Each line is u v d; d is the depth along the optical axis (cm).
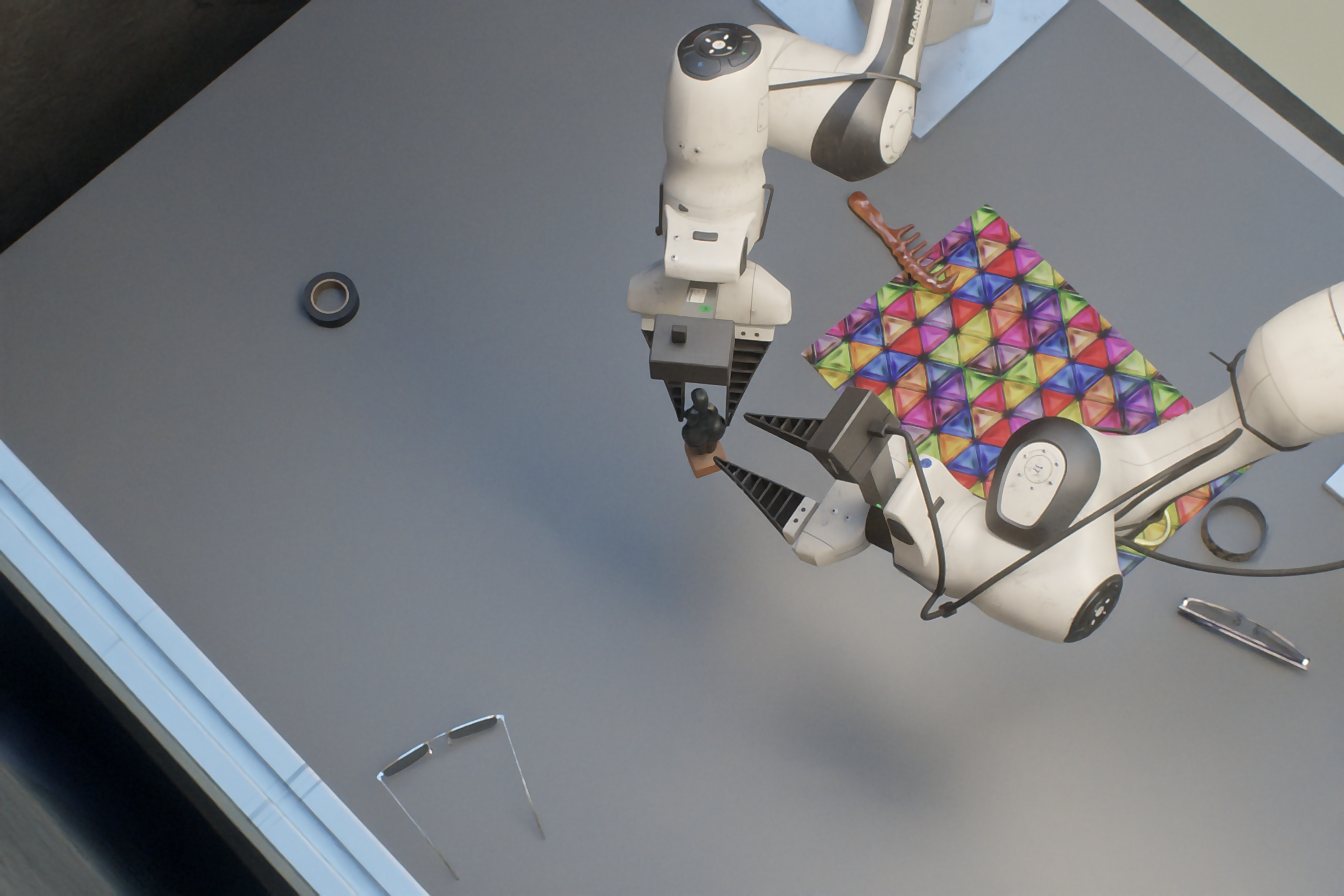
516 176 242.8
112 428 233.3
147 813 164.1
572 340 235.7
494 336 236.1
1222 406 178.7
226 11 306.5
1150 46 246.8
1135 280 236.8
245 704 110.2
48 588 112.6
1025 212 239.9
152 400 234.3
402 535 228.3
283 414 233.4
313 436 232.4
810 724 220.4
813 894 214.5
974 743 219.4
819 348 234.6
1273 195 240.0
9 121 288.2
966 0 241.9
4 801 99.1
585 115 245.3
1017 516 174.3
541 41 248.7
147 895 119.8
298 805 109.3
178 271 239.6
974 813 216.9
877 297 236.5
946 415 231.6
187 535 228.9
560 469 230.5
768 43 176.9
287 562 227.6
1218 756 218.5
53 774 127.0
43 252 240.7
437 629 224.7
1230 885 214.0
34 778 116.9
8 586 248.5
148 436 232.9
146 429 233.1
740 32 173.3
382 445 231.9
